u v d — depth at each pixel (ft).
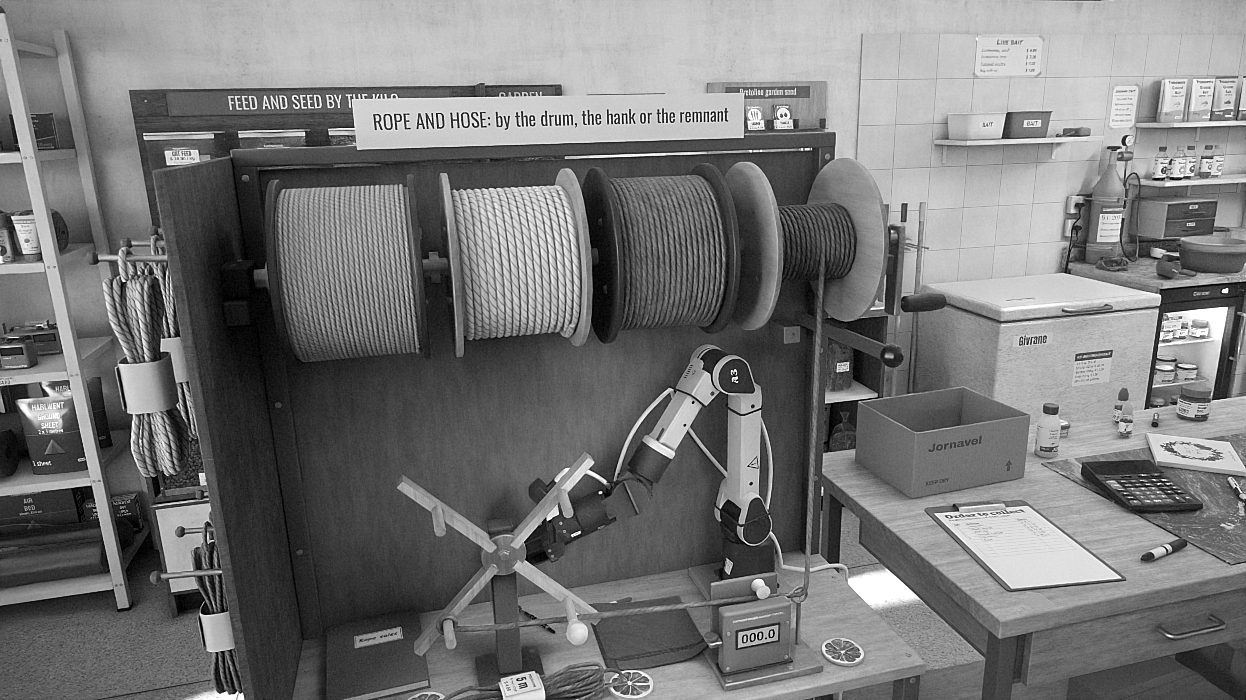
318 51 10.314
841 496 6.024
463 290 3.456
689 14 11.401
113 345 10.535
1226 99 13.487
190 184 3.062
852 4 11.977
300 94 10.262
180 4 9.806
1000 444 5.969
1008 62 12.819
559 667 4.227
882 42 12.197
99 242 10.054
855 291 4.094
